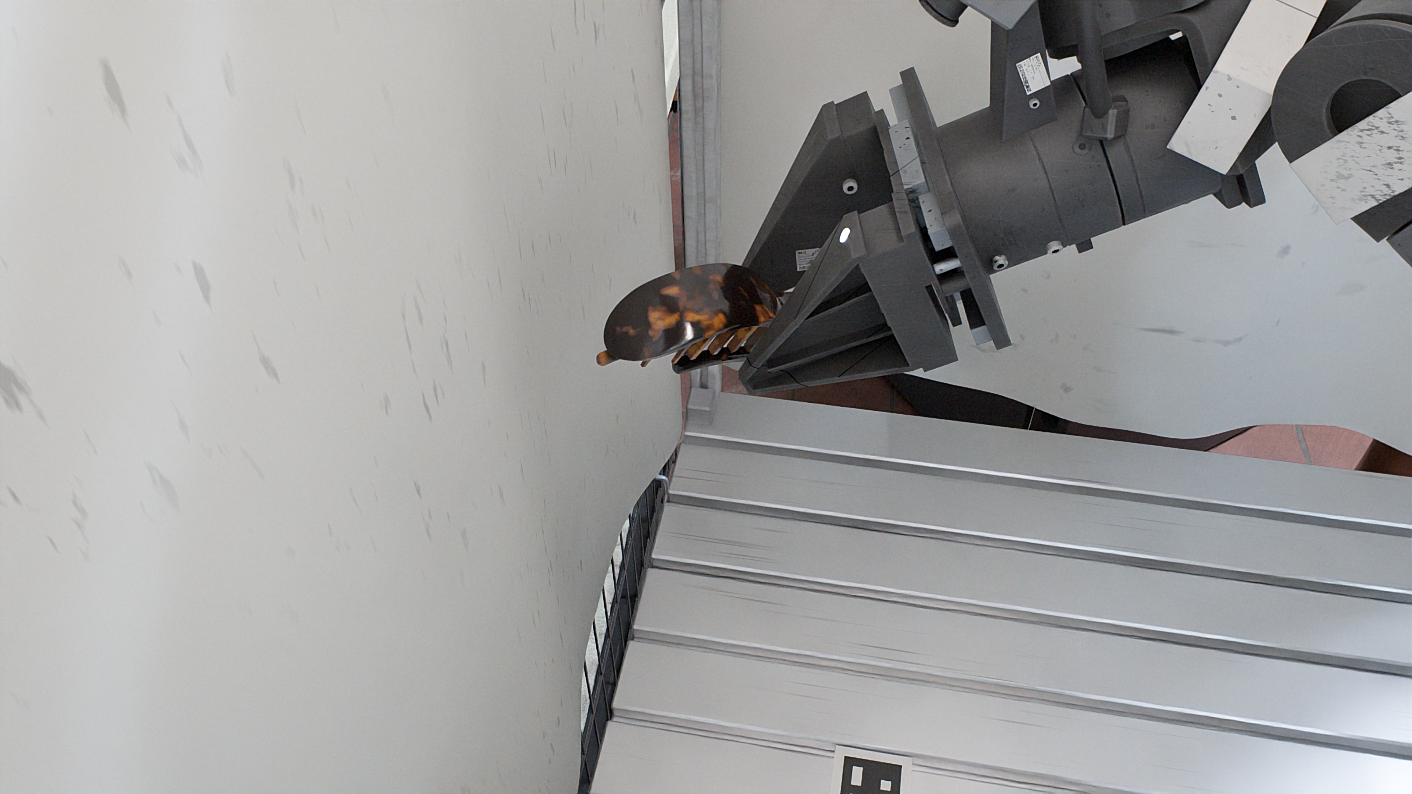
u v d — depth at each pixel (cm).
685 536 73.5
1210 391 75.5
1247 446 175.4
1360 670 67.7
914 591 70.4
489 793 46.5
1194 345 72.9
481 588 41.5
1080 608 69.5
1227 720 64.6
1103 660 67.0
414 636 36.6
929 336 43.5
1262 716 64.4
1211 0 38.1
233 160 23.6
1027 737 63.7
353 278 29.1
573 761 59.9
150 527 23.9
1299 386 76.9
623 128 57.6
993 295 43.5
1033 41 38.7
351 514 31.2
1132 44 40.2
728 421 80.3
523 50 42.2
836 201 48.0
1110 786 61.8
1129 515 74.3
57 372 20.6
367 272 29.7
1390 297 70.8
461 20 33.4
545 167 47.1
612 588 156.1
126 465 22.8
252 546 27.2
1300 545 72.5
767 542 73.1
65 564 22.0
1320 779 61.8
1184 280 69.6
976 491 75.8
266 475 27.0
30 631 21.4
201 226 23.0
